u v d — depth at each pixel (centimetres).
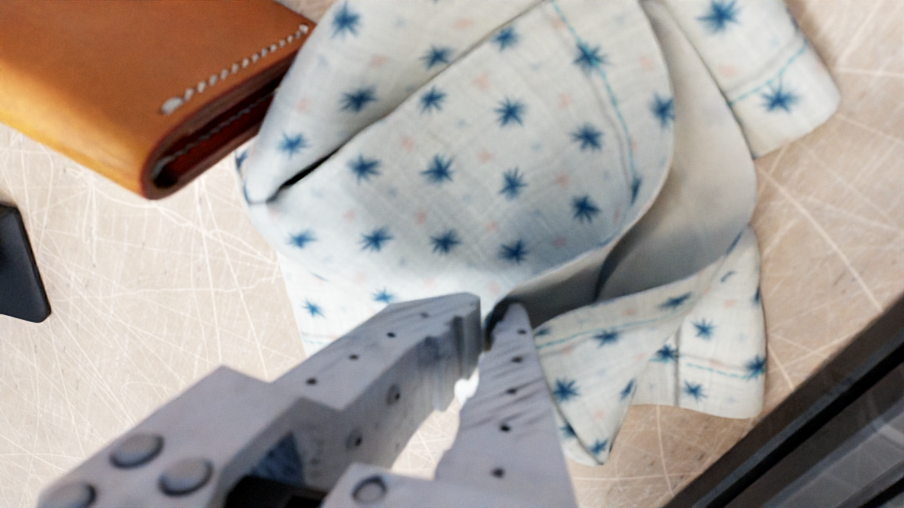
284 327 22.9
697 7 12.7
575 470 22.4
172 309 24.1
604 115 14.4
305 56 13.8
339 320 21.1
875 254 16.1
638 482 21.9
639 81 13.3
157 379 26.3
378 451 12.6
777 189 16.0
